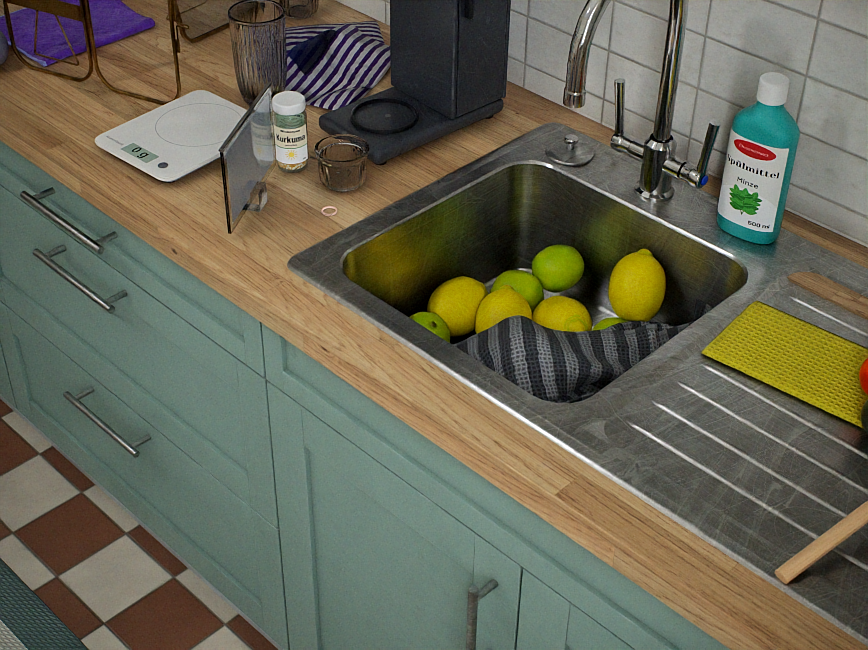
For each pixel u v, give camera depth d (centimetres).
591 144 183.3
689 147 178.5
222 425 189.1
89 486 256.0
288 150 174.1
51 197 197.1
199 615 231.6
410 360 146.1
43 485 256.1
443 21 175.0
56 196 195.7
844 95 157.6
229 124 182.7
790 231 167.5
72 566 240.0
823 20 155.2
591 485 131.2
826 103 159.9
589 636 143.2
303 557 187.1
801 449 136.4
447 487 151.3
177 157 175.5
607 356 159.3
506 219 183.5
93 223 190.4
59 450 263.0
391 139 178.2
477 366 145.1
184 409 196.3
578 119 189.4
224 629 229.3
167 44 206.0
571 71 147.2
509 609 152.7
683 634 132.2
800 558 121.5
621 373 156.4
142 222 168.4
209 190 172.9
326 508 176.9
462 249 179.0
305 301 154.3
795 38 159.0
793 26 158.5
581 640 144.7
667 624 133.4
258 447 181.9
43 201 198.0
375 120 182.2
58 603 233.2
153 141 178.7
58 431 239.0
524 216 184.2
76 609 232.2
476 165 178.3
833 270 160.5
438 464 151.5
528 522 143.4
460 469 148.6
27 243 212.0
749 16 162.4
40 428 245.6
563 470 132.8
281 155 174.9
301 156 175.2
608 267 178.3
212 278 161.4
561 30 185.9
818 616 118.6
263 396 174.0
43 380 235.1
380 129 179.1
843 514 128.9
